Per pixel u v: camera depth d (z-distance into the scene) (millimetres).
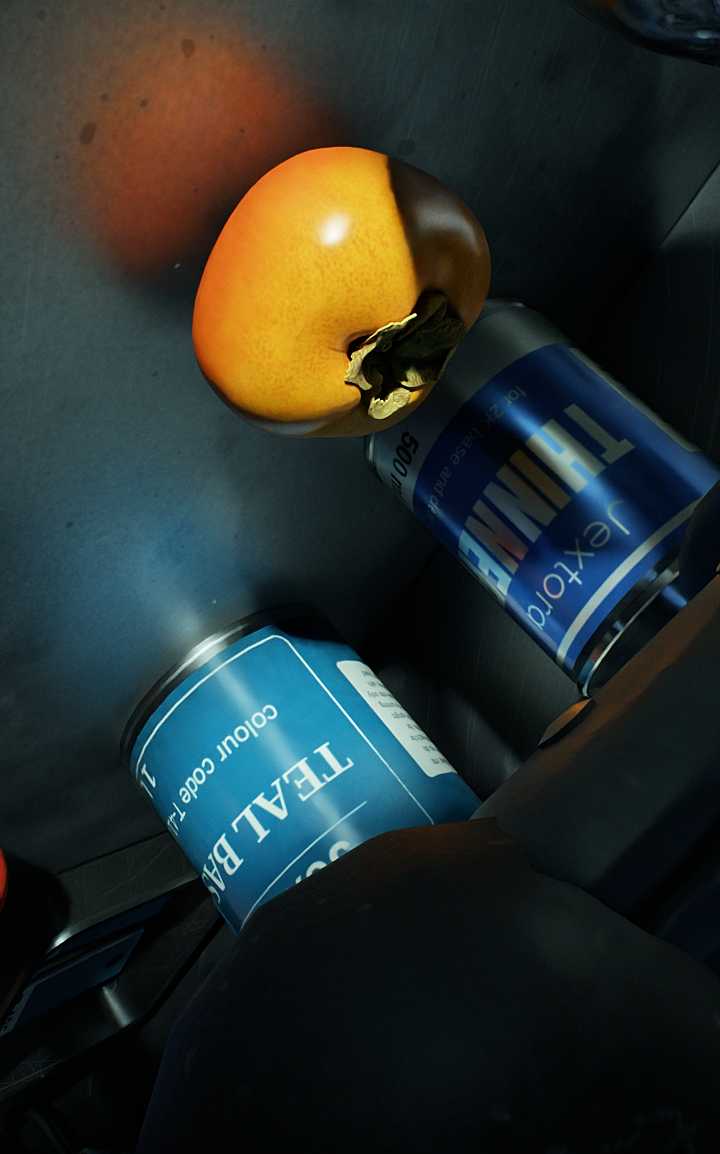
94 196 222
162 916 577
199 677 393
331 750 376
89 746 401
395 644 504
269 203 223
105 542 313
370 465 378
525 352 340
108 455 285
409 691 501
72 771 406
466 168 297
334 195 220
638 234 392
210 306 235
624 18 158
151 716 398
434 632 489
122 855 488
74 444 273
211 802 379
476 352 341
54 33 191
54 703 361
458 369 341
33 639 325
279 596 414
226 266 229
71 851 461
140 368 269
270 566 391
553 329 357
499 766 471
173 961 582
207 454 315
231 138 235
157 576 345
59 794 413
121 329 255
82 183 218
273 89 232
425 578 490
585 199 350
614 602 306
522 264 353
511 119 294
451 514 345
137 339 261
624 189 362
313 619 426
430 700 493
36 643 328
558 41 283
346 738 381
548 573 320
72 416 265
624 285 414
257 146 241
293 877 359
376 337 233
